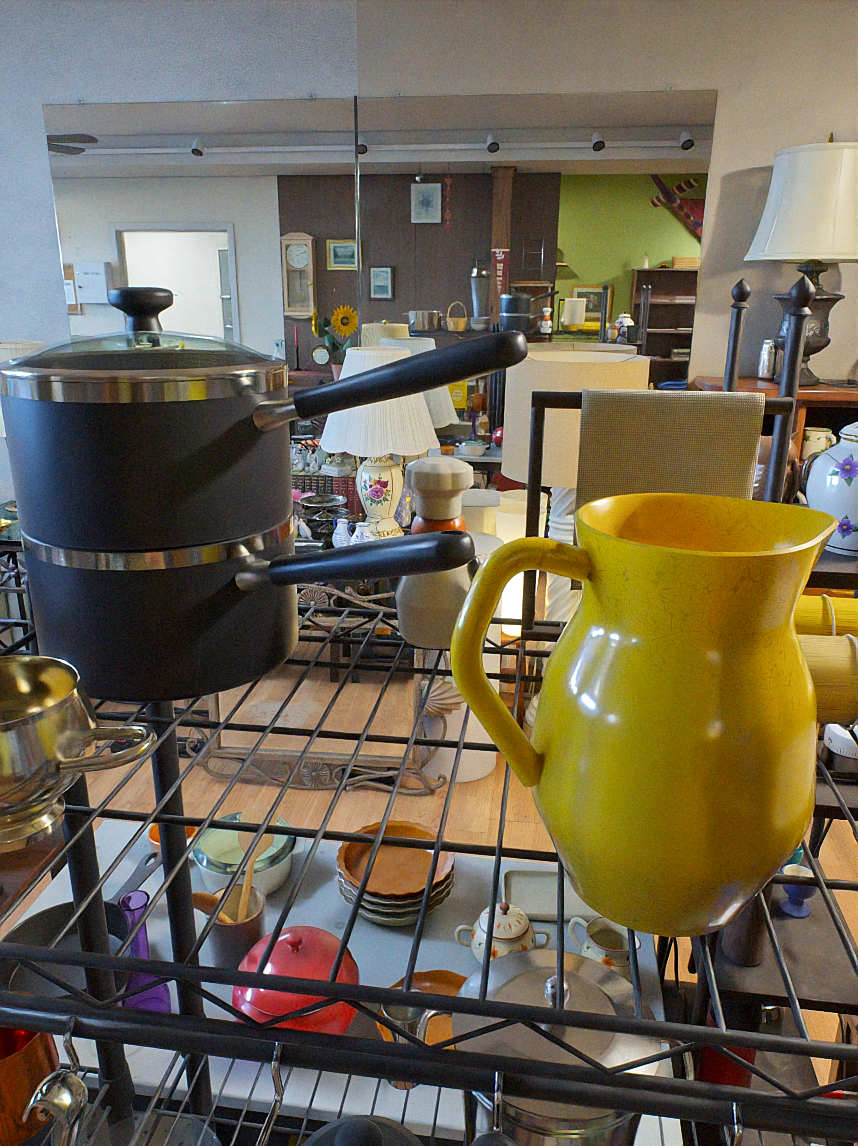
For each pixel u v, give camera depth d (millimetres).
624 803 332
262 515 565
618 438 600
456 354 478
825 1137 365
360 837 436
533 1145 666
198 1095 932
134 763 3033
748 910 1103
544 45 2597
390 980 1192
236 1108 1027
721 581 308
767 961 1136
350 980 1075
